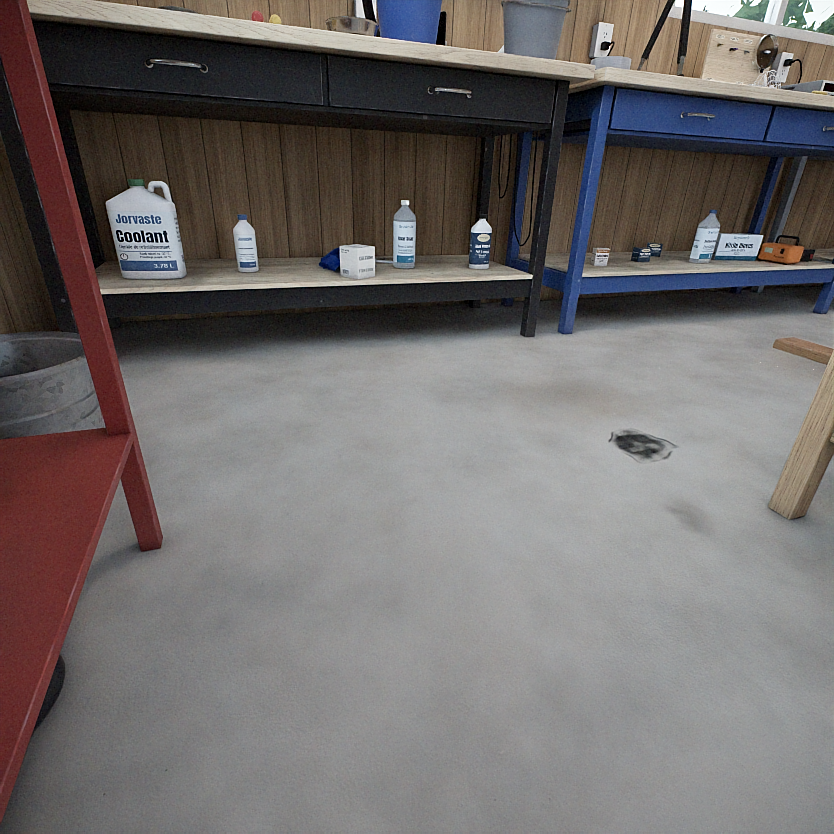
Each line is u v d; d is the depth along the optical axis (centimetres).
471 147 214.5
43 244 130.9
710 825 47.5
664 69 228.8
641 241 265.2
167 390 137.4
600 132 169.8
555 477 103.0
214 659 62.0
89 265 60.8
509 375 156.6
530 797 49.2
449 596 72.6
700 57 232.2
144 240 148.5
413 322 210.8
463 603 71.5
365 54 134.3
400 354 171.9
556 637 66.7
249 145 186.7
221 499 92.4
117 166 176.0
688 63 231.4
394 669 61.6
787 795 50.1
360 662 62.3
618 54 218.7
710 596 74.3
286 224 202.7
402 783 50.0
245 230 164.3
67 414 85.9
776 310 255.0
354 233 213.3
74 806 47.3
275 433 116.6
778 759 53.3
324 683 59.6
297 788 49.3
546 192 172.5
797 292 302.9
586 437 119.8
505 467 106.0
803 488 89.0
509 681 60.6
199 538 82.4
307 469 102.8
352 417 125.7
